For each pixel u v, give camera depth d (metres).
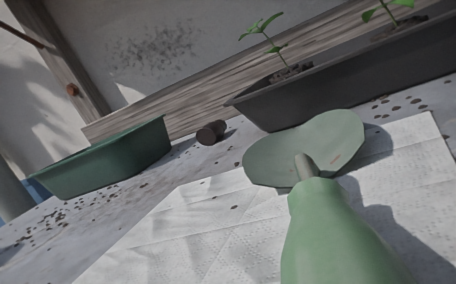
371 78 0.293
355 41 0.453
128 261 0.197
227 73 0.581
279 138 0.287
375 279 0.067
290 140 0.279
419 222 0.119
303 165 0.153
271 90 0.321
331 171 0.185
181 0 0.613
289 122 0.335
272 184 0.191
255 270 0.134
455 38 0.263
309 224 0.094
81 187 0.500
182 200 0.264
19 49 0.768
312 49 0.524
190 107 0.627
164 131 0.539
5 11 0.741
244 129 0.448
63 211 0.452
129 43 0.677
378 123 0.242
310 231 0.089
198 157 0.404
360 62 0.288
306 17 0.559
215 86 0.596
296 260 0.082
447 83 0.260
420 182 0.143
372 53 0.282
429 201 0.128
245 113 0.350
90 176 0.483
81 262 0.235
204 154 0.405
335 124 0.241
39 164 0.887
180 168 0.389
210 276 0.144
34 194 0.938
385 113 0.256
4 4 0.735
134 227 0.252
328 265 0.073
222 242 0.169
